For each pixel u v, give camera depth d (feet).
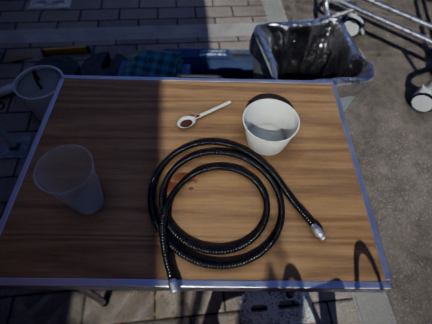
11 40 5.545
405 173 4.299
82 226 1.911
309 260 1.821
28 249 1.826
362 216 1.983
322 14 6.293
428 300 3.413
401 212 3.977
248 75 5.260
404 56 5.661
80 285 1.720
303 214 1.938
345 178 2.138
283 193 2.064
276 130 2.345
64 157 2.189
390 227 3.862
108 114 2.419
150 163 2.176
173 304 3.315
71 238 1.867
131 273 1.762
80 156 2.197
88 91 2.553
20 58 5.256
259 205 2.012
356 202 2.038
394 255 3.673
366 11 4.830
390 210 3.988
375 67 5.473
